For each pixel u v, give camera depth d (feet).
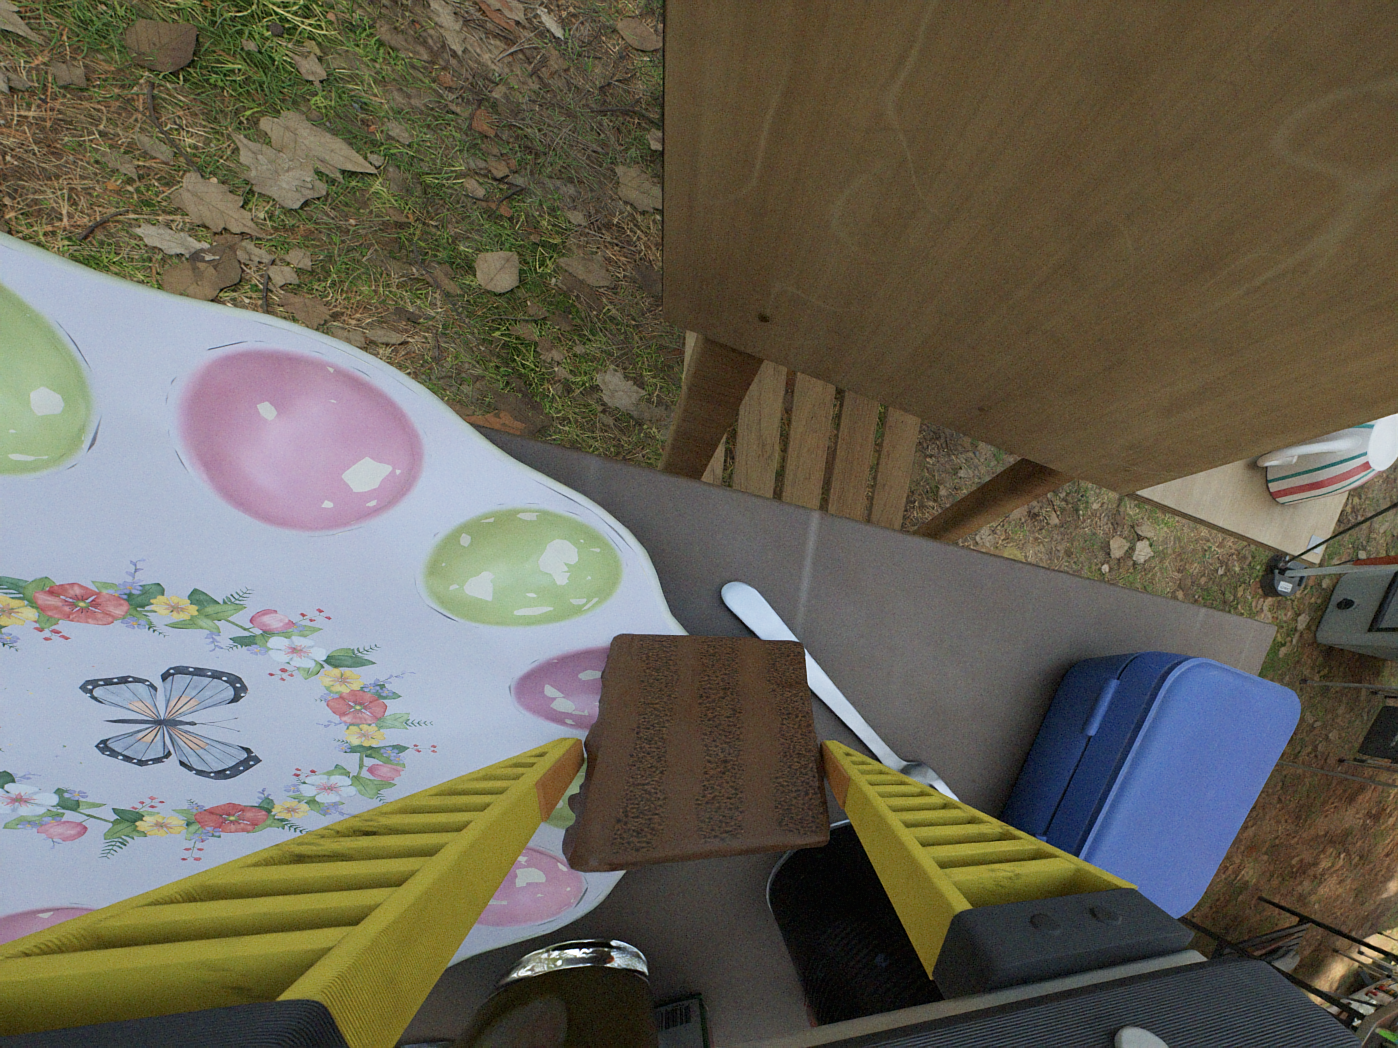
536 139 2.172
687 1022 0.753
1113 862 0.792
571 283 2.368
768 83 0.496
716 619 0.632
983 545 3.801
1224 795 0.870
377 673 0.465
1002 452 3.616
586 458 0.522
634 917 0.724
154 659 0.403
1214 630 1.074
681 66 0.490
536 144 2.176
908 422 2.551
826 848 0.744
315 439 0.421
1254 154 0.511
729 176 0.600
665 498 0.564
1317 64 0.434
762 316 0.846
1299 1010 0.189
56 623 0.376
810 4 0.432
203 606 0.404
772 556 0.635
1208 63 0.442
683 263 0.748
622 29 2.169
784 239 0.684
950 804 0.374
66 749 0.399
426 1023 0.649
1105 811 0.766
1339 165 0.513
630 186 2.343
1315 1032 0.179
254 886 0.202
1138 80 0.460
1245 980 0.201
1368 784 8.726
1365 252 0.606
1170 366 0.861
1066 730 0.865
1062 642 0.897
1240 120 0.483
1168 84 0.460
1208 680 0.736
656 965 0.767
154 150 1.799
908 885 0.287
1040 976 0.214
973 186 0.578
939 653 0.793
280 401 0.400
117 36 1.697
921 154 0.549
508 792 0.307
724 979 0.832
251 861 0.212
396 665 0.468
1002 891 0.282
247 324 0.366
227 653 0.419
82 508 0.363
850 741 0.778
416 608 0.461
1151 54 0.440
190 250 1.899
